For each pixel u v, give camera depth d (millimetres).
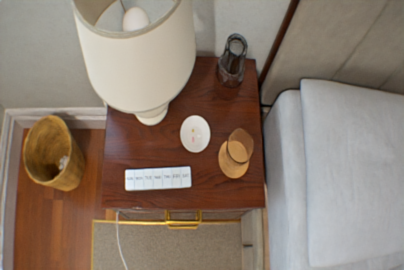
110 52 450
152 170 807
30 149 1182
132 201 805
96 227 1341
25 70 995
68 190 1367
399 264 804
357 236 711
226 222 1397
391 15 669
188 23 519
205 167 847
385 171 737
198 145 856
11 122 1308
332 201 735
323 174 765
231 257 1355
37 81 1072
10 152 1293
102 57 466
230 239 1377
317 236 732
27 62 952
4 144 1239
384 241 714
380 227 710
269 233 1021
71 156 1172
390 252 733
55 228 1319
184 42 527
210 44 932
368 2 644
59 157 1410
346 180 739
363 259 736
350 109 796
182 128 854
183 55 546
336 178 748
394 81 980
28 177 1371
